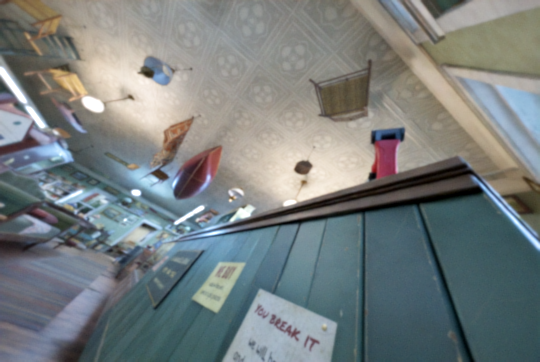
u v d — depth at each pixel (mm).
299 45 1782
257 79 2198
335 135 2422
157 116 3444
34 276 1689
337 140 2472
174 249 1503
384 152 538
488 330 139
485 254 176
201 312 436
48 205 2906
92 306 1613
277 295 315
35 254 2494
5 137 1433
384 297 203
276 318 275
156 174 4767
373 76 1768
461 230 206
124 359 506
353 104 1662
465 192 233
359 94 1608
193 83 2570
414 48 1454
